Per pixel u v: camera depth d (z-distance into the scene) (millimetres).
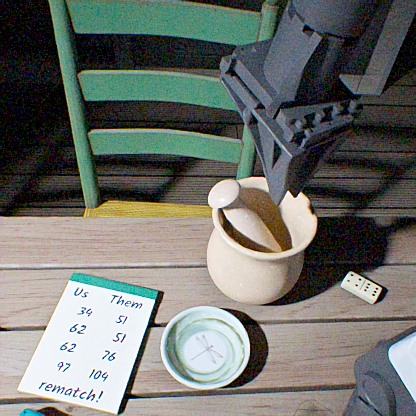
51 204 1572
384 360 354
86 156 899
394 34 1866
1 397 459
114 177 1668
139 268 568
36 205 1562
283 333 527
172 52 1836
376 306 559
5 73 1880
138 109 1897
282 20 316
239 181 488
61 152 1716
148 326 527
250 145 884
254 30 733
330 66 317
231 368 483
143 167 1709
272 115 339
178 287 549
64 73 772
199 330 508
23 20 1702
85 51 1904
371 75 2016
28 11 1677
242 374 494
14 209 1546
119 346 492
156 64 1873
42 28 1732
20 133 1754
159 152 927
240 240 486
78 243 571
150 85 814
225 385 463
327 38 298
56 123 1804
